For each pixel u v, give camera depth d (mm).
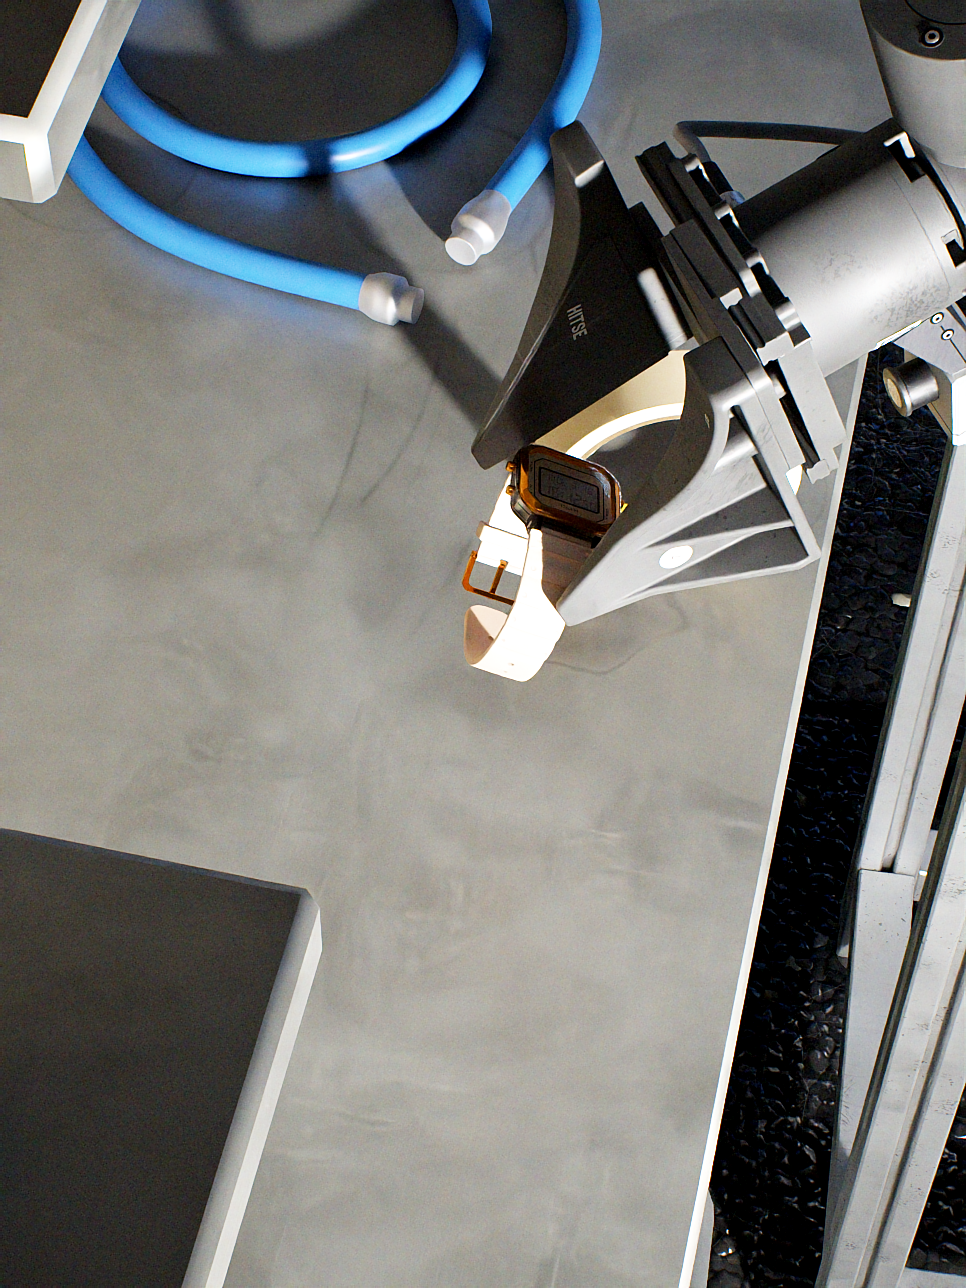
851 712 2067
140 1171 433
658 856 960
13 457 1060
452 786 976
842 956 1920
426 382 1085
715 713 995
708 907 948
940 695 1661
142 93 1158
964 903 1260
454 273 1119
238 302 1108
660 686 1002
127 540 1037
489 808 970
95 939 457
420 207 1141
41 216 1134
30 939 457
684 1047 917
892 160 804
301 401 1078
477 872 955
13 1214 428
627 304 864
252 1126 441
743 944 940
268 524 1043
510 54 1195
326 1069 910
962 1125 1871
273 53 1193
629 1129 899
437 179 1150
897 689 1666
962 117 758
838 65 1194
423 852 960
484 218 1111
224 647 1009
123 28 504
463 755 983
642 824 968
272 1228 878
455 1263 872
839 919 1936
